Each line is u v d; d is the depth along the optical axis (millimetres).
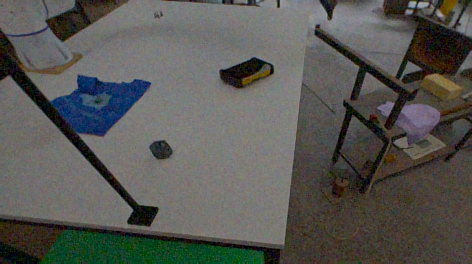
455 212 1622
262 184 646
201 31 1268
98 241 1170
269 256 644
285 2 4277
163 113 827
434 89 1485
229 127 790
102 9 3842
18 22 847
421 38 1759
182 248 1159
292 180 1760
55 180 638
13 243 1415
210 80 968
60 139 736
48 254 1125
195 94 904
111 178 449
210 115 827
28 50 909
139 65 1029
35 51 916
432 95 1498
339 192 1620
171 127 783
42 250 1393
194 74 994
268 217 584
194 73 999
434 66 1746
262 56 1108
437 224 1562
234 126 793
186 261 1120
